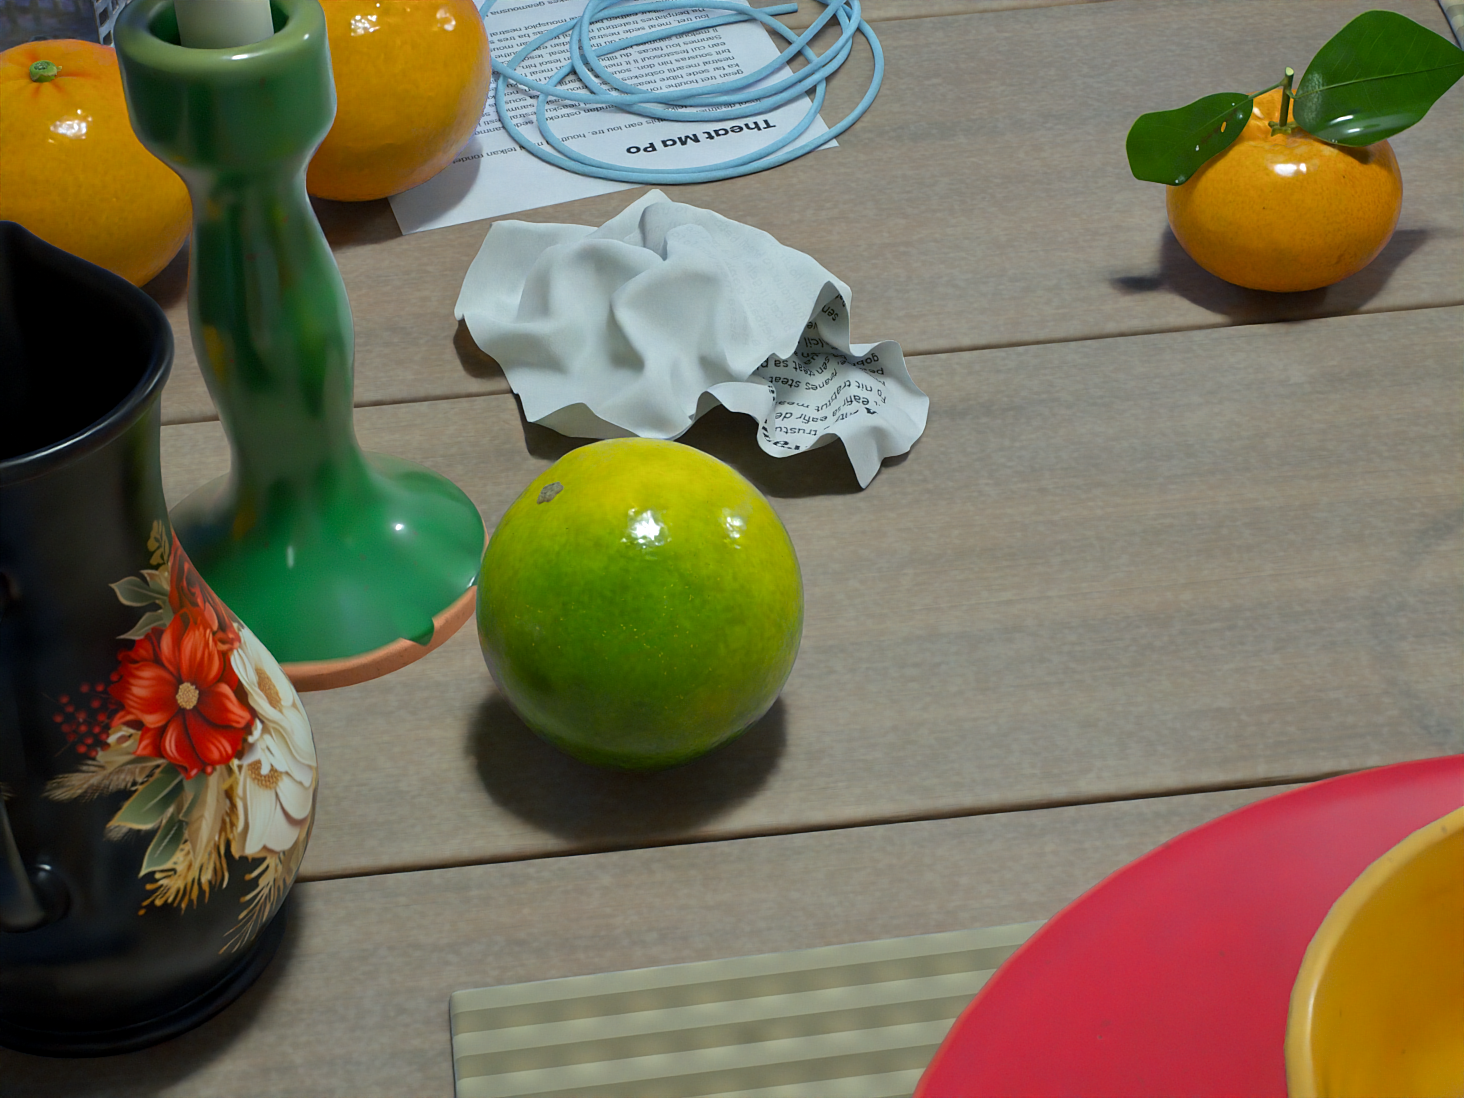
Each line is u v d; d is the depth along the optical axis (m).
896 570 0.766
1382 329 0.833
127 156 0.824
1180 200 0.834
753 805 0.706
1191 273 0.856
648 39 0.960
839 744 0.720
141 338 0.600
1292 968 0.632
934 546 0.772
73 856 0.613
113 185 0.822
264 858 0.638
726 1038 0.647
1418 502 0.777
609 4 0.974
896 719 0.726
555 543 0.677
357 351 0.846
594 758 0.692
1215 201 0.824
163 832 0.620
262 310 0.707
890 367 0.823
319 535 0.744
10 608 0.593
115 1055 0.657
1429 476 0.785
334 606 0.742
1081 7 0.967
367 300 0.864
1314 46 0.943
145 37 0.669
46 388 0.631
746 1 0.978
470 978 0.670
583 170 0.904
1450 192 0.881
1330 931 0.548
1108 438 0.802
